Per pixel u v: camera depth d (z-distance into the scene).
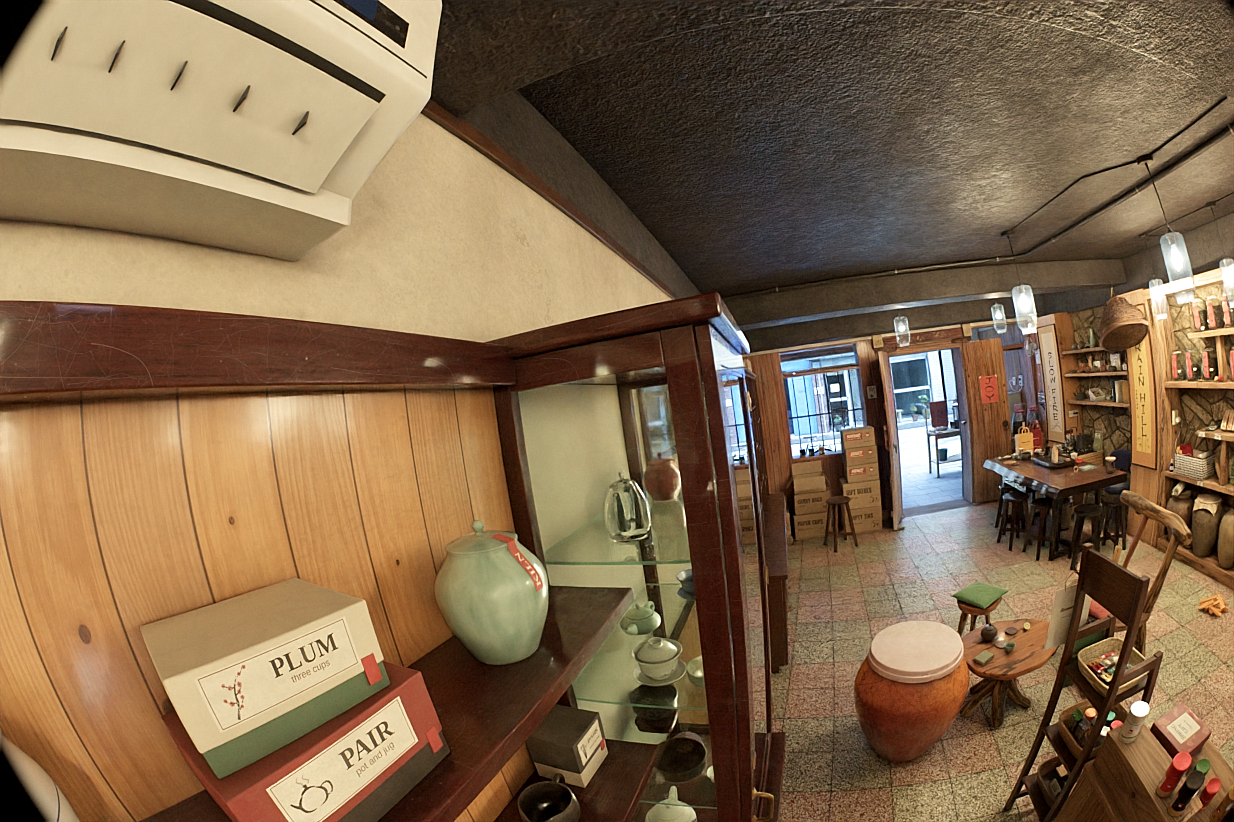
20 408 0.075
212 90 0.145
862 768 1.516
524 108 0.906
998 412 4.577
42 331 0.084
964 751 1.332
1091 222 1.665
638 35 0.512
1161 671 0.865
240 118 0.182
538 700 0.352
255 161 0.221
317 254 0.402
